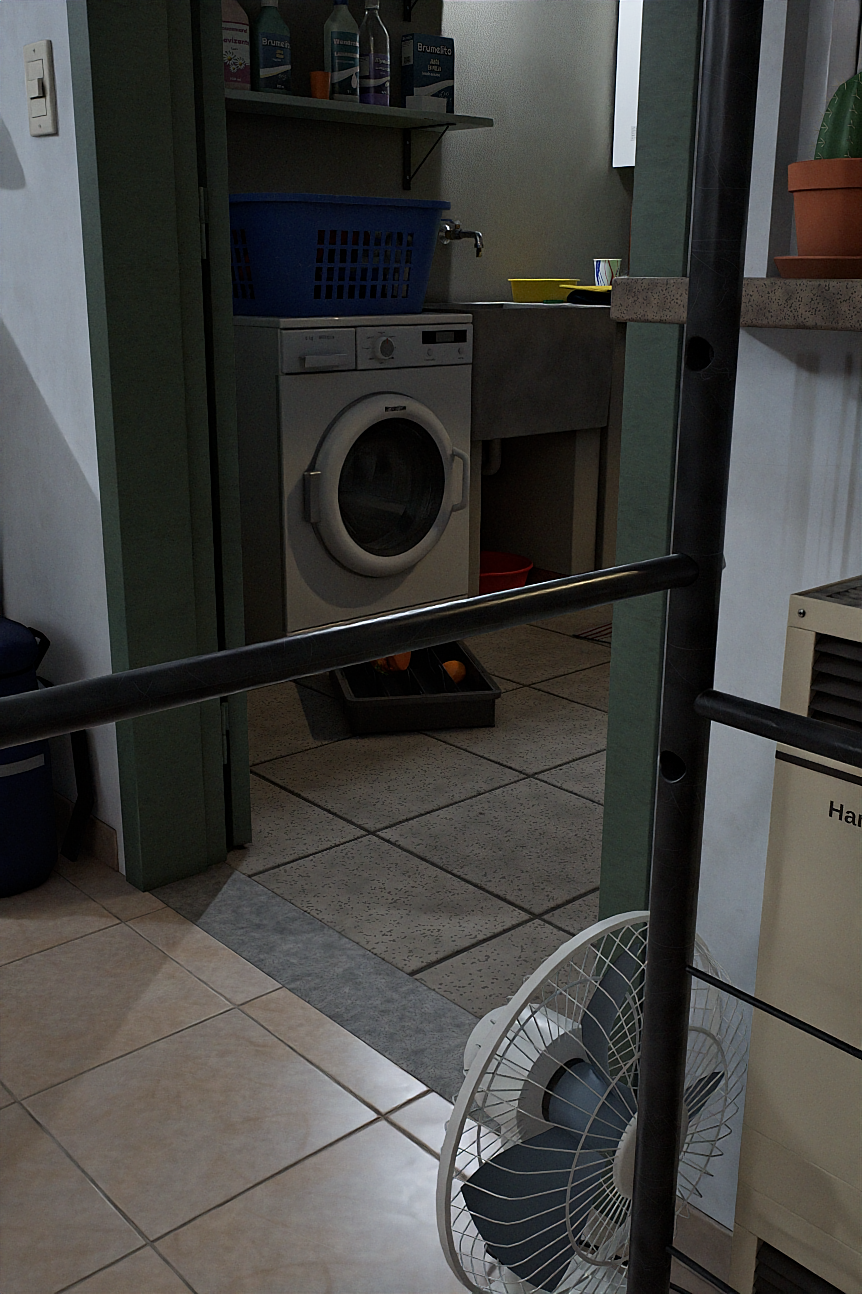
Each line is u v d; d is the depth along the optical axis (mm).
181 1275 1266
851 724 844
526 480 3904
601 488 3841
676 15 1015
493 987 1775
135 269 1798
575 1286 1096
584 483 3788
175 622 1968
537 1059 1052
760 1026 939
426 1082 1566
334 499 3015
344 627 578
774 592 1055
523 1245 1007
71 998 1742
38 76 1802
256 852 2181
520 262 4104
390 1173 1408
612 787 1223
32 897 2020
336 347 2977
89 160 1740
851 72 988
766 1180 963
